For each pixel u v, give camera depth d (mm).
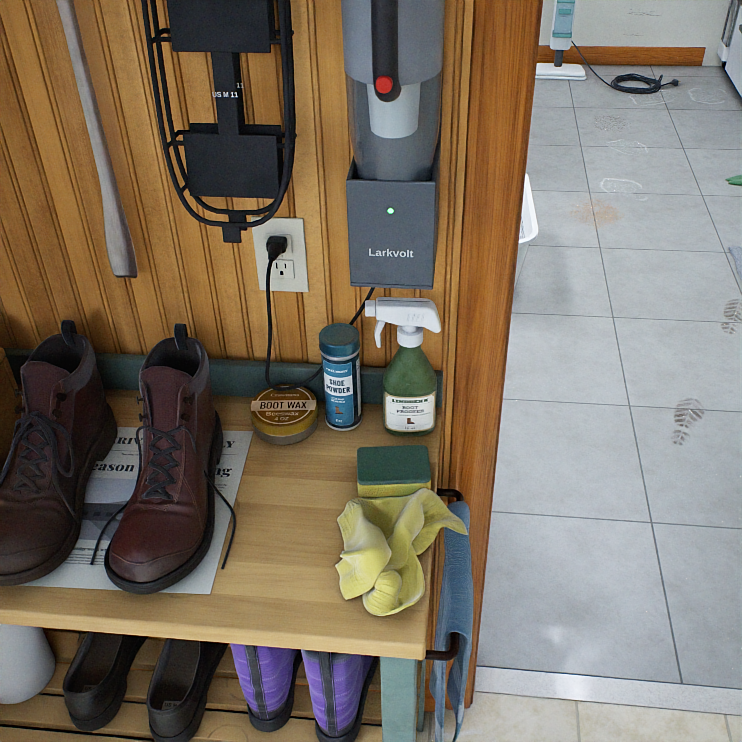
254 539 1070
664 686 1846
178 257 1179
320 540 1066
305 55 984
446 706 1816
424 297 1175
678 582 2058
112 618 985
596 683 1855
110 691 1296
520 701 1830
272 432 1184
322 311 1209
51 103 1060
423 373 1143
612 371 2683
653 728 1777
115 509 1113
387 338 1226
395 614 979
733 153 3862
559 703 1824
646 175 3716
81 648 1333
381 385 1238
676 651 1914
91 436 1151
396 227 978
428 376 1148
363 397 1256
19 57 1025
